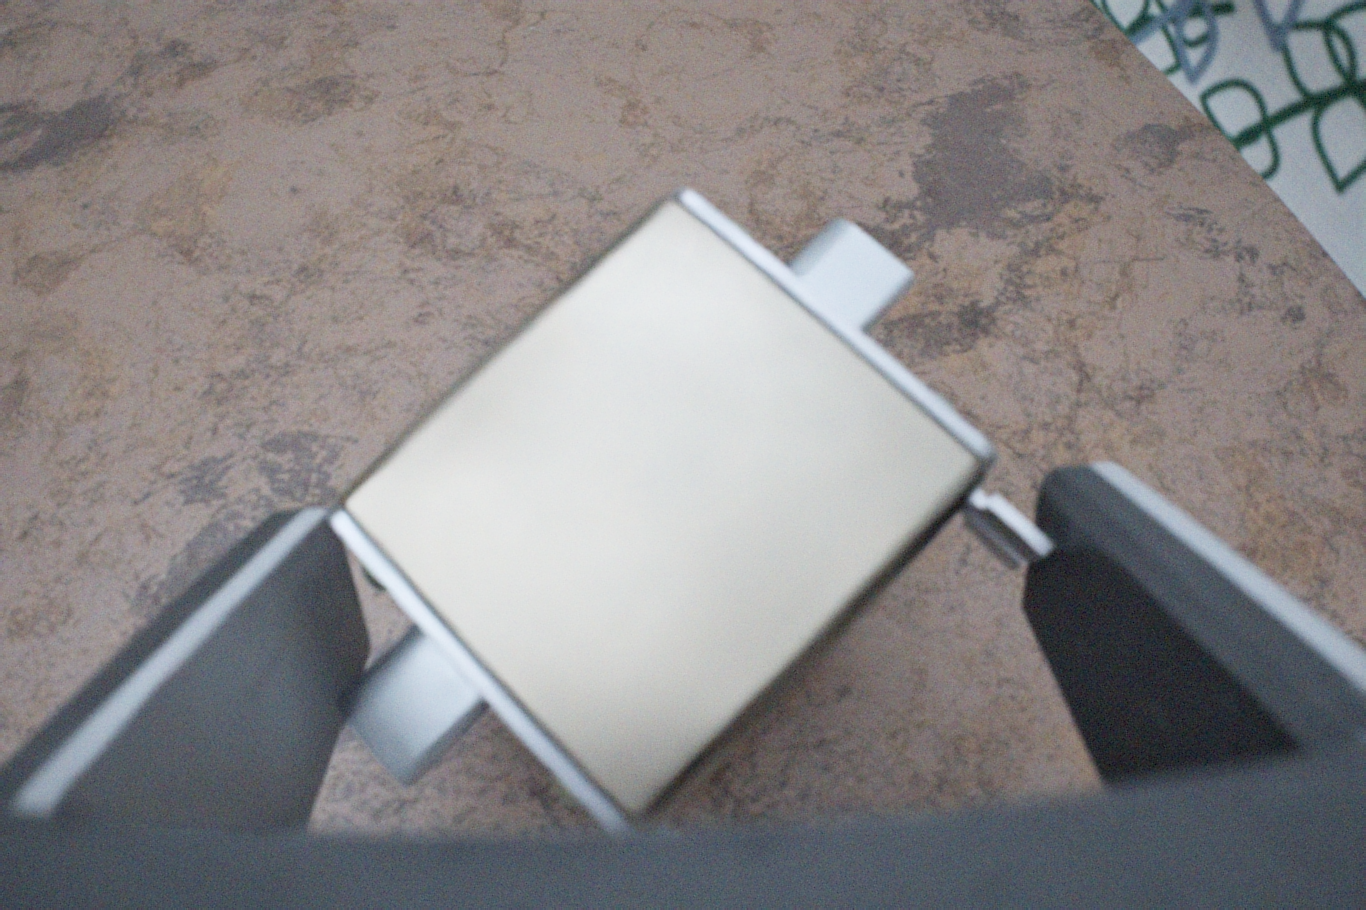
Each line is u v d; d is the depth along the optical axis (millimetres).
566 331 86
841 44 213
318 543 90
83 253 176
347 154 190
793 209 184
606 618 78
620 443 83
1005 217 186
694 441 82
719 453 82
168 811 58
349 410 158
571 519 81
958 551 147
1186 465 157
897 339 169
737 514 80
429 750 87
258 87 203
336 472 152
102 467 151
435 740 88
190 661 64
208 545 144
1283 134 187
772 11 220
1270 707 51
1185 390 165
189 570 142
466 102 199
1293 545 149
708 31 214
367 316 168
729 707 75
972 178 191
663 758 74
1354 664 51
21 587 138
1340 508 153
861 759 130
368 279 173
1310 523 151
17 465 150
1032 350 168
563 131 195
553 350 86
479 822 124
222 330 166
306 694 84
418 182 186
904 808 127
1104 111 206
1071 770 129
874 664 138
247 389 160
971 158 194
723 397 83
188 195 184
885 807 127
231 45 211
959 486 80
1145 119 205
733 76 206
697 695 76
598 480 82
